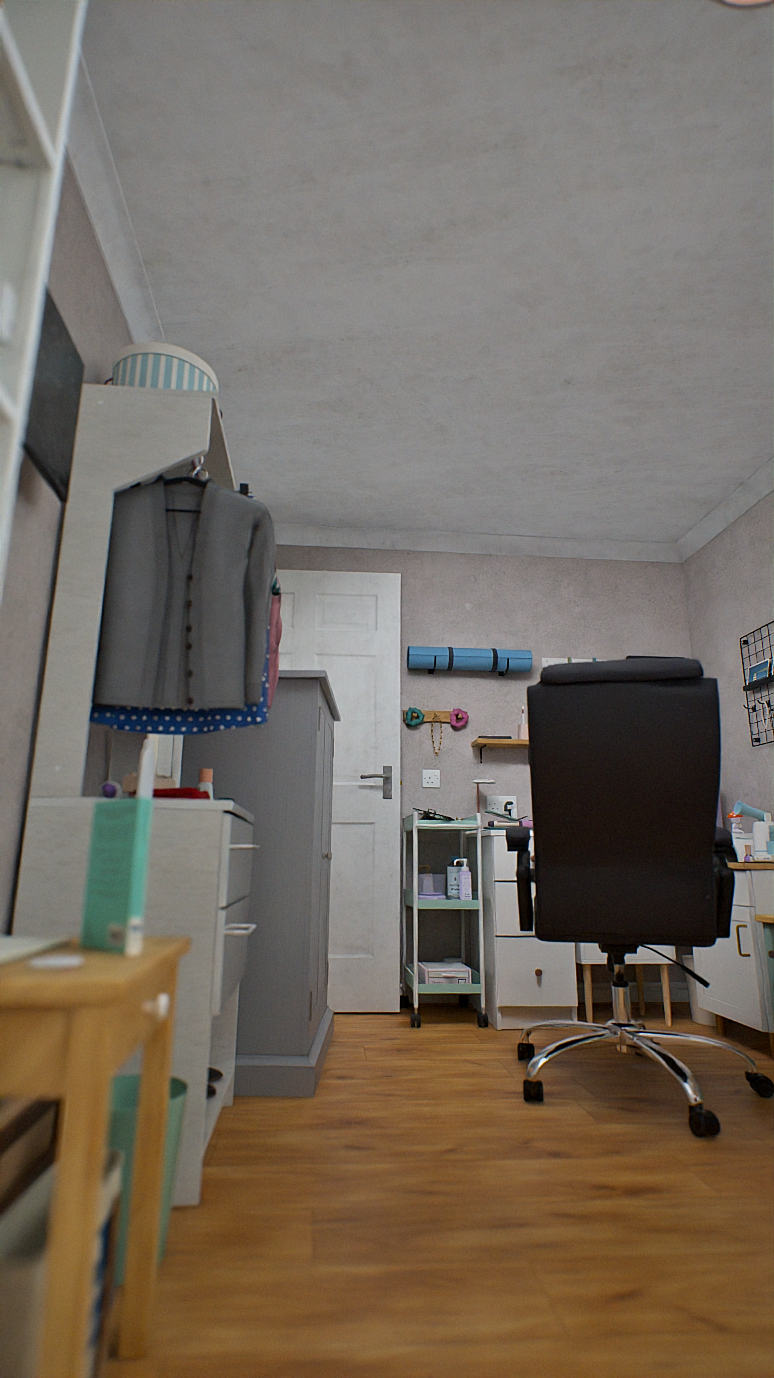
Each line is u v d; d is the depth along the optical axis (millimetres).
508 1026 2712
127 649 1596
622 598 3694
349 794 3165
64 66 884
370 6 1389
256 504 1712
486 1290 1070
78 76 1510
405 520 3500
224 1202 1333
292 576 3398
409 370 2424
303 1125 1721
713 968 2635
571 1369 906
